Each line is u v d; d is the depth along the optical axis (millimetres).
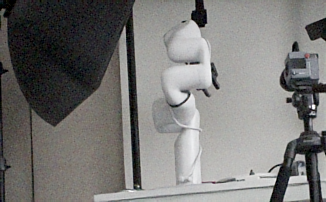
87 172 4046
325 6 3890
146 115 3954
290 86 2330
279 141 3834
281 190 2264
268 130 3849
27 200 4005
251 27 3933
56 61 2859
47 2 2925
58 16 2898
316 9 3895
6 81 3886
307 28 3301
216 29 3959
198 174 3187
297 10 3909
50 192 4062
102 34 2889
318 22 3283
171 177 3892
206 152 3882
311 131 2318
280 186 2266
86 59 2850
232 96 3900
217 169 3862
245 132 3865
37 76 3052
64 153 4079
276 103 3862
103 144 4053
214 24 3964
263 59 3901
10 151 3860
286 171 2279
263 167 3829
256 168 3834
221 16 3964
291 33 3898
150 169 3913
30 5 2938
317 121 3818
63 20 2891
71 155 4071
